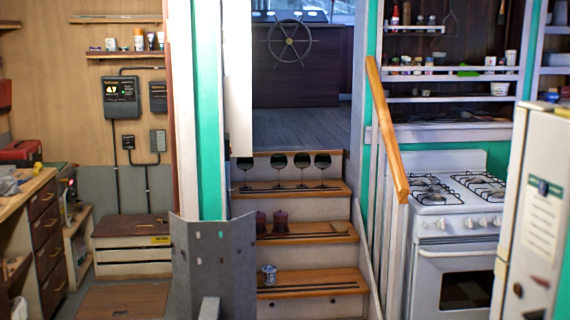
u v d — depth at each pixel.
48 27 3.303
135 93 3.388
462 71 2.700
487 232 2.220
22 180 2.674
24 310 2.509
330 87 4.651
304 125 3.830
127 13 3.333
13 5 3.245
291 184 3.012
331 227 2.839
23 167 3.098
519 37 2.705
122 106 3.403
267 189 2.918
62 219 3.227
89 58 3.382
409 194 2.160
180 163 1.745
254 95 4.596
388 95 2.707
